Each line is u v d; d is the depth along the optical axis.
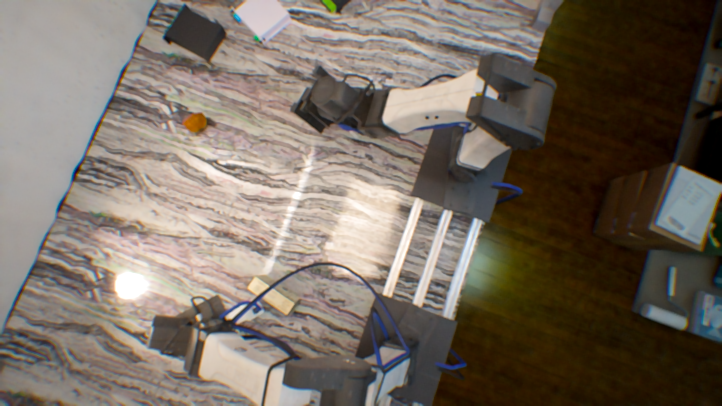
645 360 1.680
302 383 0.470
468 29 1.012
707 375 1.670
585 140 1.820
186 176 0.963
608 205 1.715
